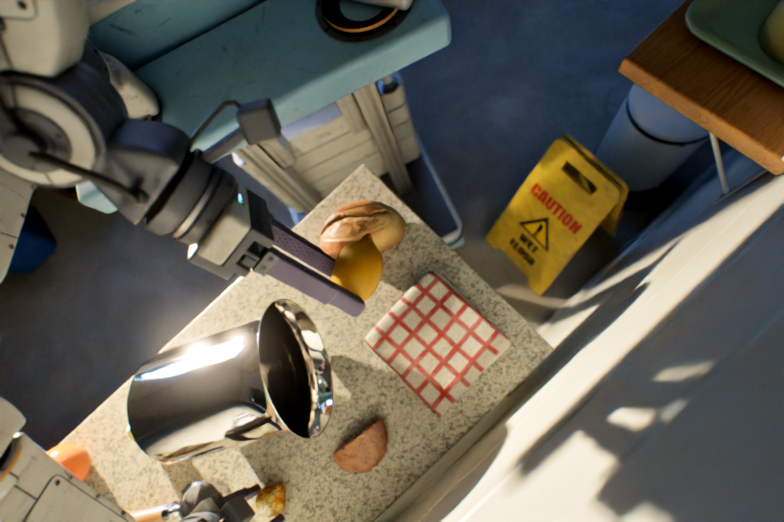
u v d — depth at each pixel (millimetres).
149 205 265
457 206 1613
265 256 301
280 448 648
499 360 615
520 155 1613
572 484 240
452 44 1802
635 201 1422
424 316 612
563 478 257
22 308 1921
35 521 293
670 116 1097
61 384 1776
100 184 237
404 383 635
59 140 225
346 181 742
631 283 721
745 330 229
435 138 1706
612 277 1077
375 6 506
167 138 271
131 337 1764
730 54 494
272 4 542
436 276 617
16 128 212
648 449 205
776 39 477
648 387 271
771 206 409
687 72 518
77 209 2002
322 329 683
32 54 208
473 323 594
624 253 1332
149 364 571
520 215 1272
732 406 180
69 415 1731
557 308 1445
